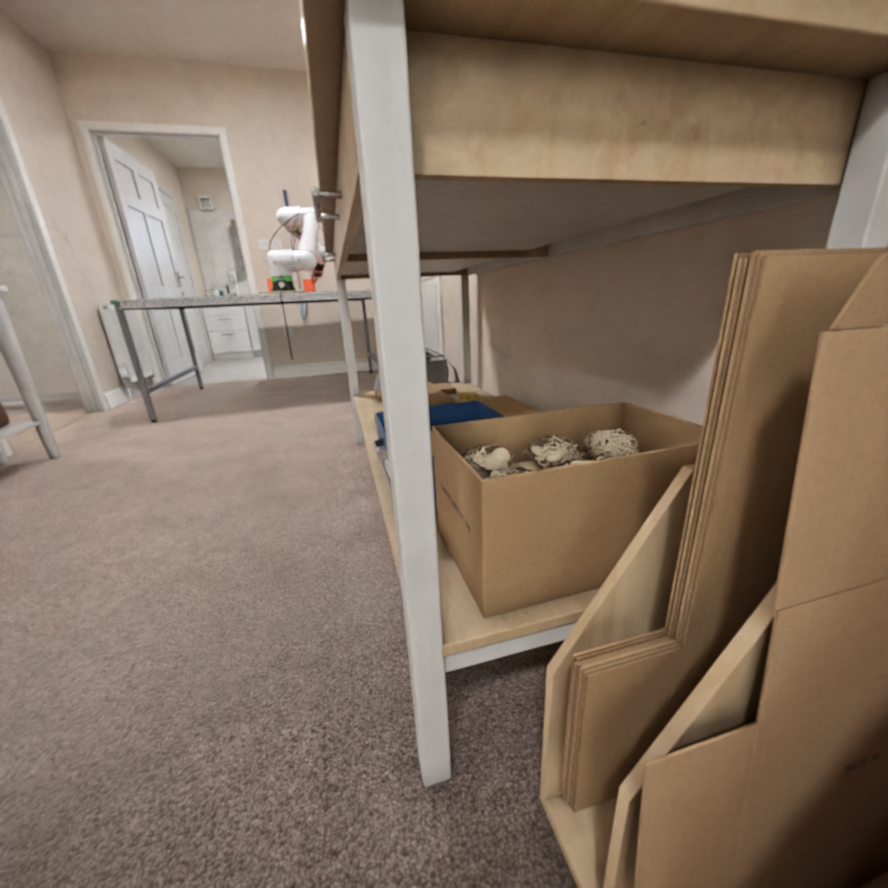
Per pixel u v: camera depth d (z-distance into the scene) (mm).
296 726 650
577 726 369
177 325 4085
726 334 281
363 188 322
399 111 298
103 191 3160
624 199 558
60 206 2753
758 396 288
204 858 498
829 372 232
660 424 670
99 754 623
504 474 540
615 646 366
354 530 1207
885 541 285
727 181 430
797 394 298
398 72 291
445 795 549
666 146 400
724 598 355
